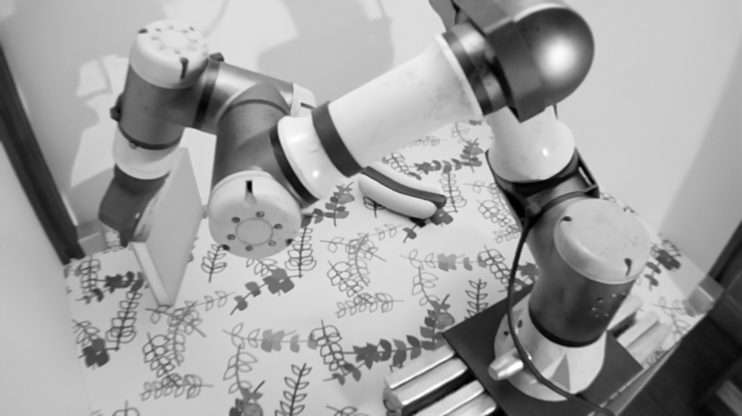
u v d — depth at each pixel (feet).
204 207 2.622
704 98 2.049
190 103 1.266
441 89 1.008
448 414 1.714
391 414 1.823
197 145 2.461
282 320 2.124
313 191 1.093
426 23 2.733
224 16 2.122
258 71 2.391
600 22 2.439
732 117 1.943
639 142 2.495
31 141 1.831
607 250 1.335
